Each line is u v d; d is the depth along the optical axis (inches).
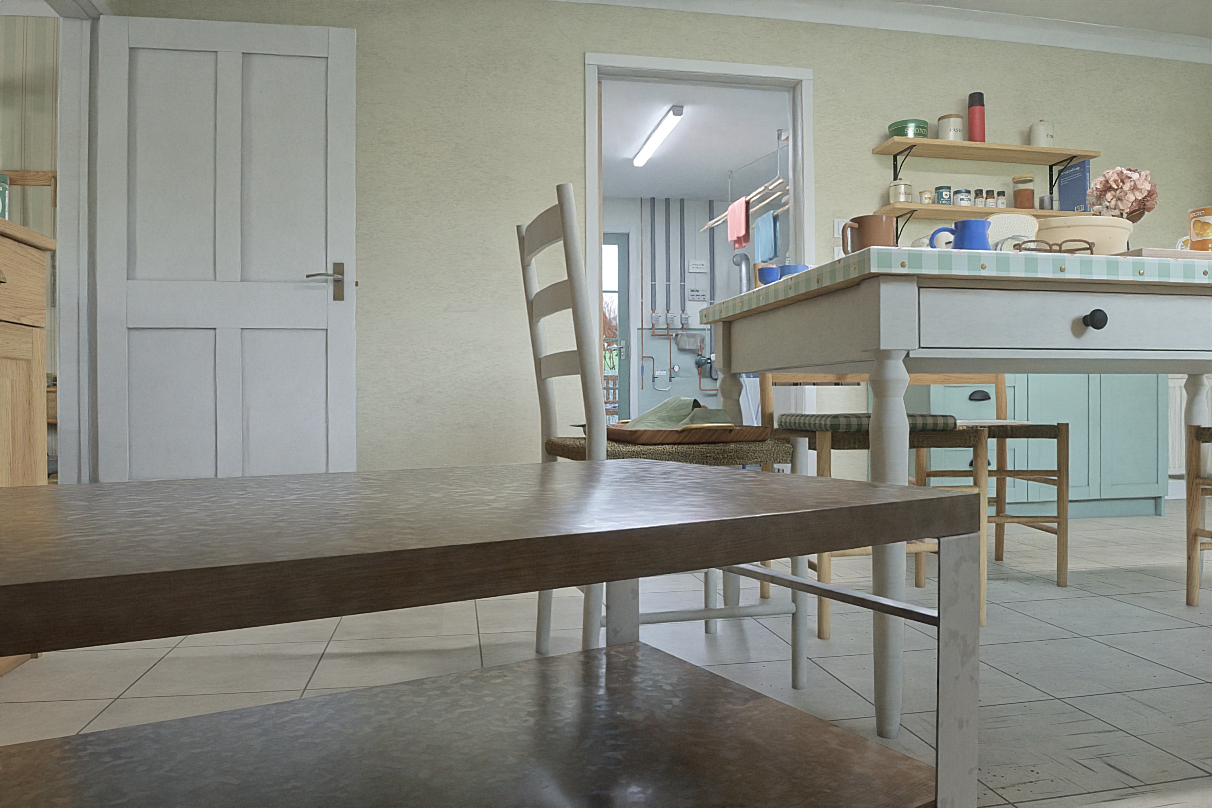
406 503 29.47
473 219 145.69
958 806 31.03
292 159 130.91
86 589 16.89
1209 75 173.08
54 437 149.80
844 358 57.57
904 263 50.00
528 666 46.73
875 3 155.88
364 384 142.59
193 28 127.31
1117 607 83.57
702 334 313.77
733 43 153.94
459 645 73.16
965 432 77.44
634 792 31.47
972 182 162.89
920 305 52.36
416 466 144.23
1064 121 166.60
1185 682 60.95
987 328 53.21
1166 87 171.07
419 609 85.91
